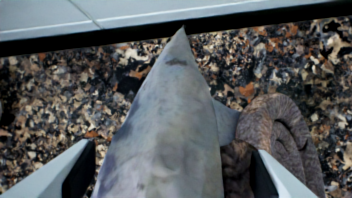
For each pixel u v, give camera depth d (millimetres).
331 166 427
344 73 427
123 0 386
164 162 117
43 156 438
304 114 428
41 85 438
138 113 136
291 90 429
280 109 170
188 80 137
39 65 438
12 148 439
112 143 140
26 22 419
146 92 139
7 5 367
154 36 526
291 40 429
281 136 175
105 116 436
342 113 427
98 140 436
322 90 428
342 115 427
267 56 430
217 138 128
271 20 513
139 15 437
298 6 467
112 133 435
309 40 429
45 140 438
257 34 430
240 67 431
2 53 526
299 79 429
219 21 491
